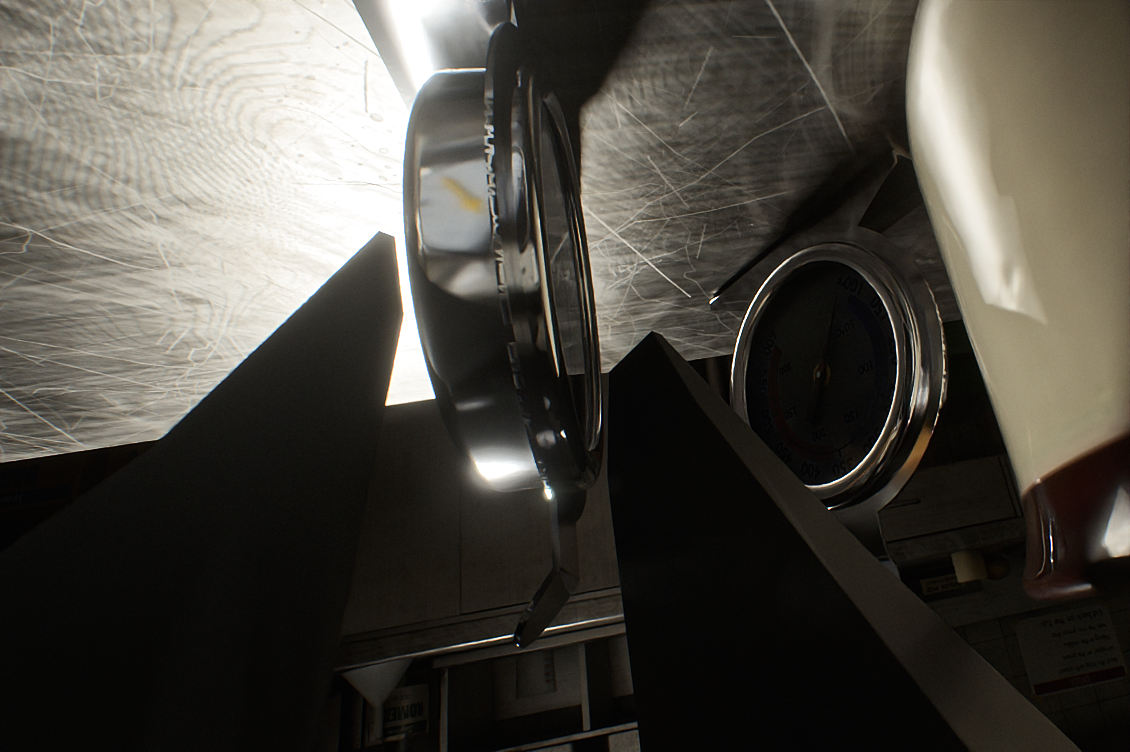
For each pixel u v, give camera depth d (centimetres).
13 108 9.4
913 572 160.3
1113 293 5.6
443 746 135.5
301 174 11.6
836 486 13.5
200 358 16.3
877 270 13.4
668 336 20.1
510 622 118.2
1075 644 177.5
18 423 17.6
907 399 12.4
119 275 13.0
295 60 9.6
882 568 7.0
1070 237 6.0
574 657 167.3
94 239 12.0
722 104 12.0
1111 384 5.7
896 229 17.0
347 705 160.1
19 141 9.9
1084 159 5.8
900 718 5.5
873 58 11.7
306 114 10.5
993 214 7.2
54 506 134.3
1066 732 168.8
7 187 10.6
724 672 6.8
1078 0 5.8
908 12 10.9
